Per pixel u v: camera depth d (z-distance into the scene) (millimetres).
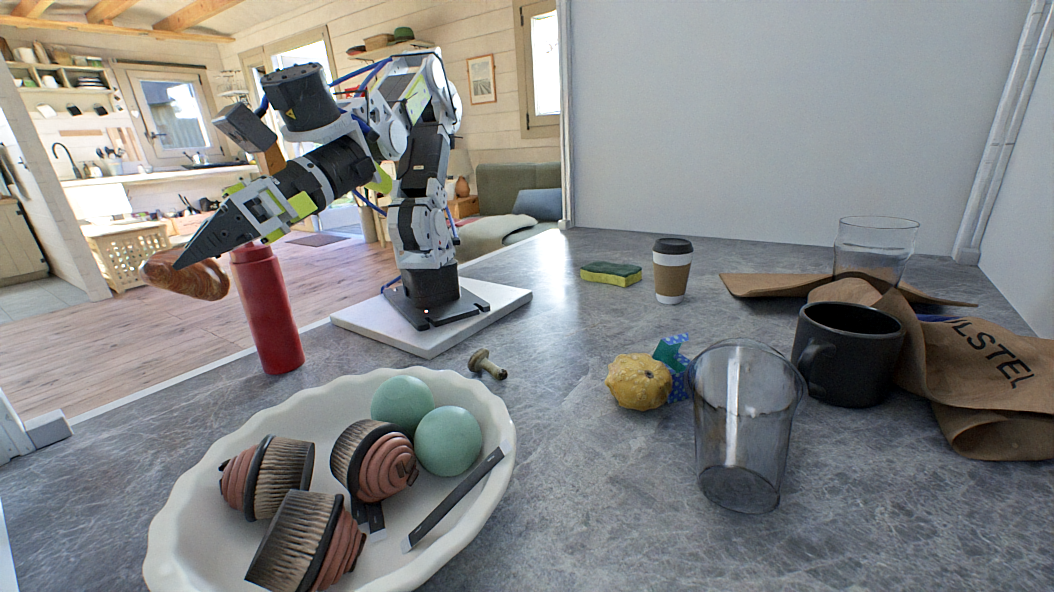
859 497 331
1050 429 352
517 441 417
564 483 363
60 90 4160
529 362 560
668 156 1107
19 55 4039
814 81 883
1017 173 696
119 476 407
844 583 271
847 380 417
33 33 4091
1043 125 639
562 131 1231
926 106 799
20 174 3482
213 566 284
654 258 698
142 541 336
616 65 1108
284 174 424
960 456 363
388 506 343
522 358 572
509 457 317
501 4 3067
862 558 286
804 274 795
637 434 416
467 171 3505
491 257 1062
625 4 1047
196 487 316
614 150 1188
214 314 2900
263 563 249
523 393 494
